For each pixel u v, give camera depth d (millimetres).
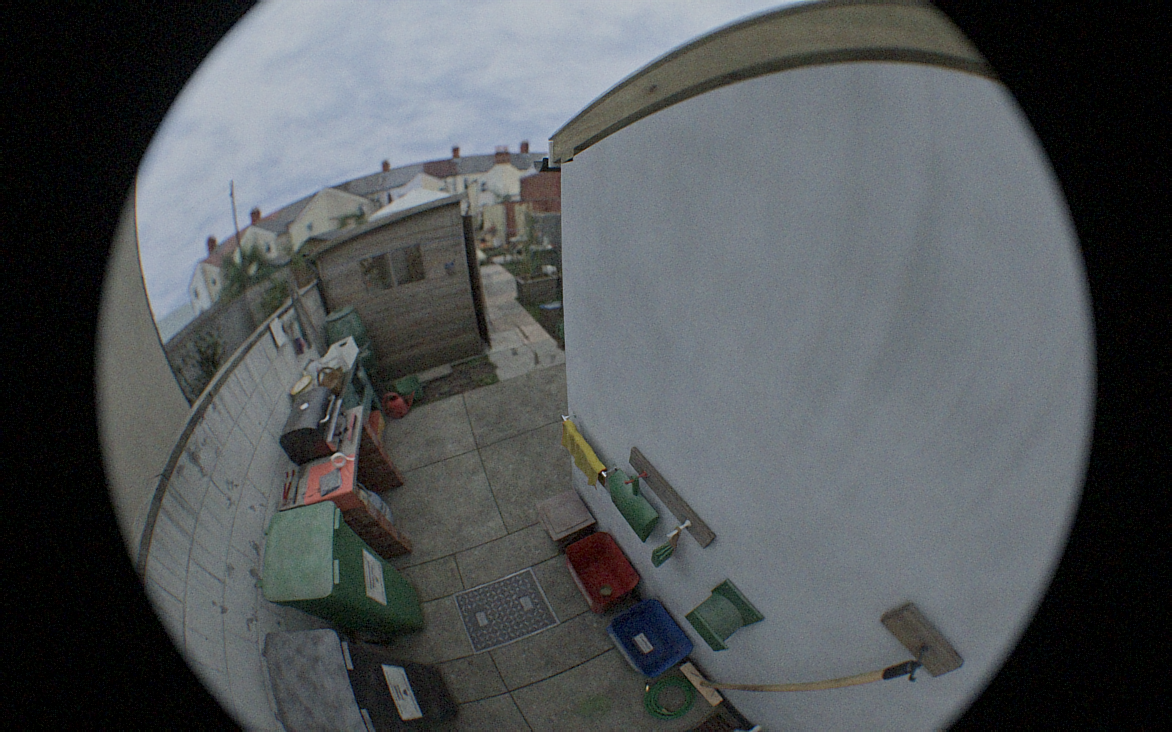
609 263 777
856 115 155
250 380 916
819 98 183
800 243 321
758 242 383
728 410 547
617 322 832
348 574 726
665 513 882
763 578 522
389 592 985
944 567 131
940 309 163
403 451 2368
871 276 242
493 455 2439
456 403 3001
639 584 1328
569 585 1541
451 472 2241
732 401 532
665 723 731
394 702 393
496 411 2924
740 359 490
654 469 864
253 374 956
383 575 1026
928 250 157
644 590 1288
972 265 104
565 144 772
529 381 3375
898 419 242
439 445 2482
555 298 5603
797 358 383
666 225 546
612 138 577
